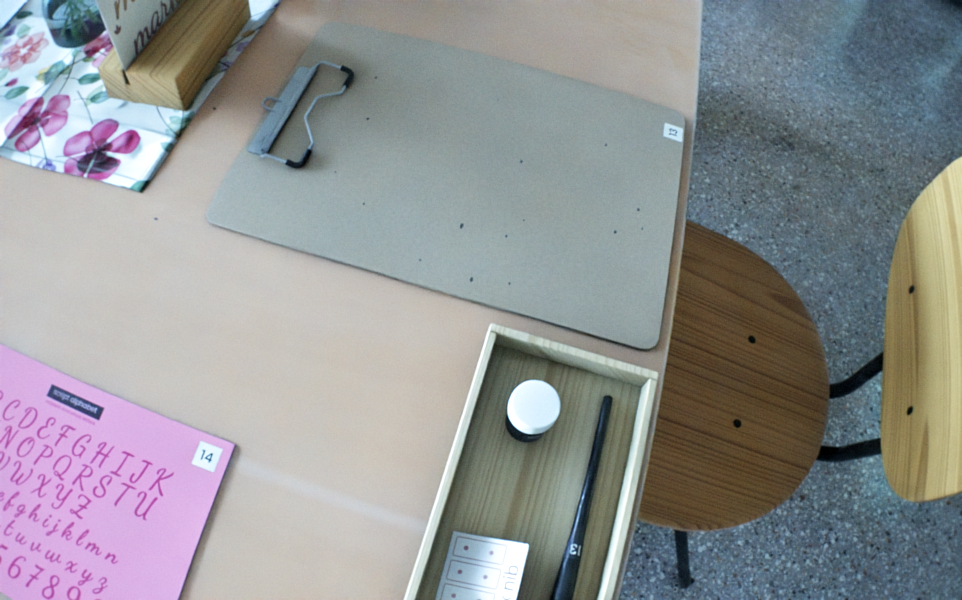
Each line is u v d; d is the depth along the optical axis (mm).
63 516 370
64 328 434
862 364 1360
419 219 501
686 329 831
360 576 380
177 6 552
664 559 1129
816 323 1399
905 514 1193
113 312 445
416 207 506
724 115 1683
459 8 632
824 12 2033
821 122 1729
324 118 542
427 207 507
